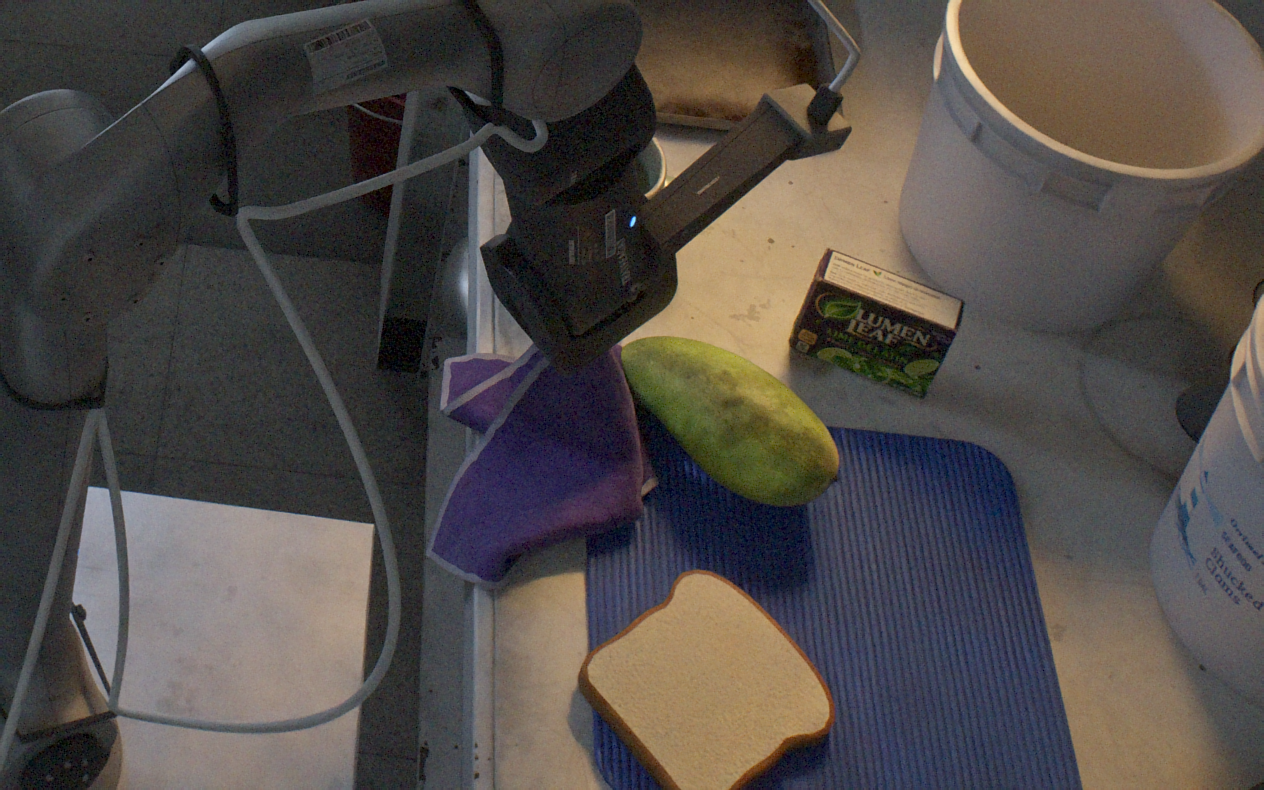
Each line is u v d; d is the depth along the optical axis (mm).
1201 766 1015
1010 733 1020
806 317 1178
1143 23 1228
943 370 1194
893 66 1385
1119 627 1071
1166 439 1162
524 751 1009
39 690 923
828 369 1191
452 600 1853
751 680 1023
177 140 705
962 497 1124
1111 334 1218
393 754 1854
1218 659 1042
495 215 1274
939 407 1174
